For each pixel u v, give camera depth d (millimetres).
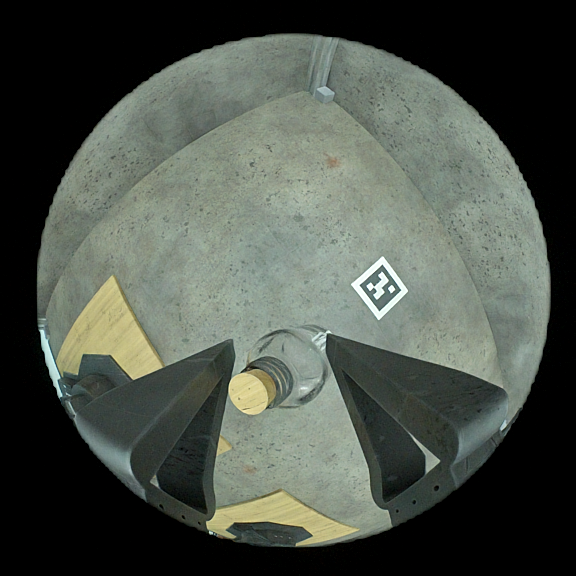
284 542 238
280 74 283
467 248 335
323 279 346
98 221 323
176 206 337
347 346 80
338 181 354
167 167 338
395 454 55
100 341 307
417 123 252
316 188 351
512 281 256
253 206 344
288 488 327
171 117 252
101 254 324
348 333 345
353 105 334
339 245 350
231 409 329
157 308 328
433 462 346
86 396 222
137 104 169
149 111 205
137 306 326
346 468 335
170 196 336
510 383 328
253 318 337
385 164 362
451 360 355
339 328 344
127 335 312
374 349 74
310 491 329
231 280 338
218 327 334
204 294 334
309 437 334
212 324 333
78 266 318
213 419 66
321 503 328
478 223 277
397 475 50
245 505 308
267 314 339
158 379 52
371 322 348
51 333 301
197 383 57
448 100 157
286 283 342
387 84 227
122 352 310
